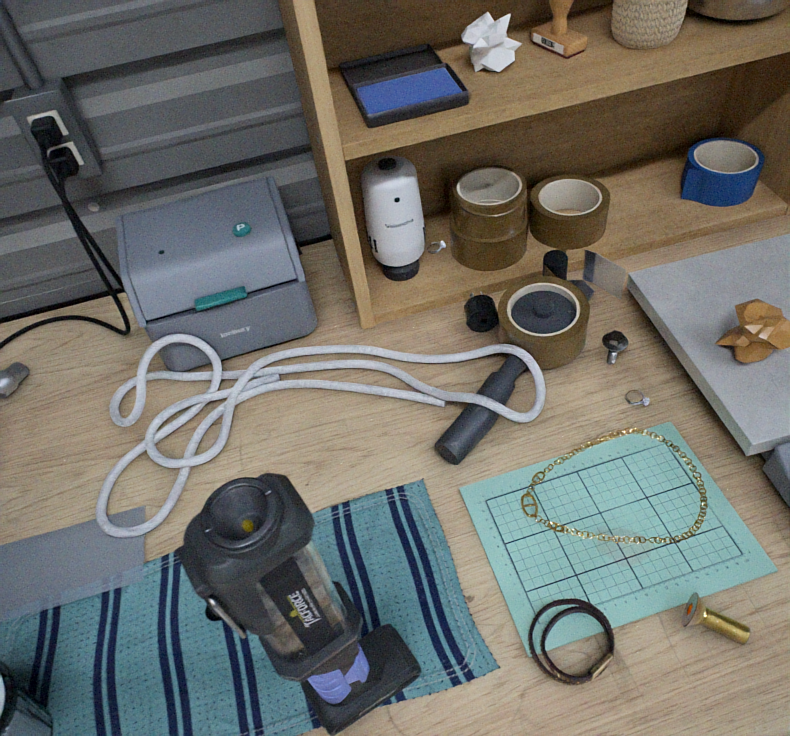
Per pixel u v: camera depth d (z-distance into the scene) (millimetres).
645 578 603
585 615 588
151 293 755
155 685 592
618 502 655
